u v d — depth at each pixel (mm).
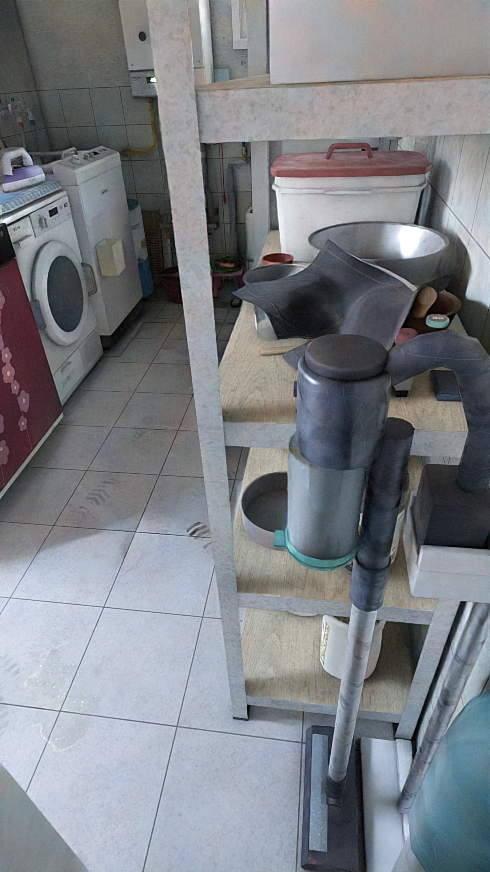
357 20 463
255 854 999
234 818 1049
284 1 464
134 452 2073
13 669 1333
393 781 1077
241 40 2842
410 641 1261
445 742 136
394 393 718
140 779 1113
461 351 411
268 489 1113
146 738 1181
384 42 469
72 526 1747
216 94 457
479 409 440
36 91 3126
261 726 1193
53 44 2981
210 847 1011
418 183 1072
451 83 429
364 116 452
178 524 1734
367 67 482
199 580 1541
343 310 875
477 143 907
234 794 1083
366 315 791
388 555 573
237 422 677
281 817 1047
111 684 1289
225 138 477
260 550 983
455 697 731
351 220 1127
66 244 2313
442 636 897
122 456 2055
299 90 447
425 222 1338
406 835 991
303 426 465
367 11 458
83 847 1020
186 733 1187
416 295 693
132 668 1322
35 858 430
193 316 590
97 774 1125
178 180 503
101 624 1431
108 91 3086
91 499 1854
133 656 1349
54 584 1551
